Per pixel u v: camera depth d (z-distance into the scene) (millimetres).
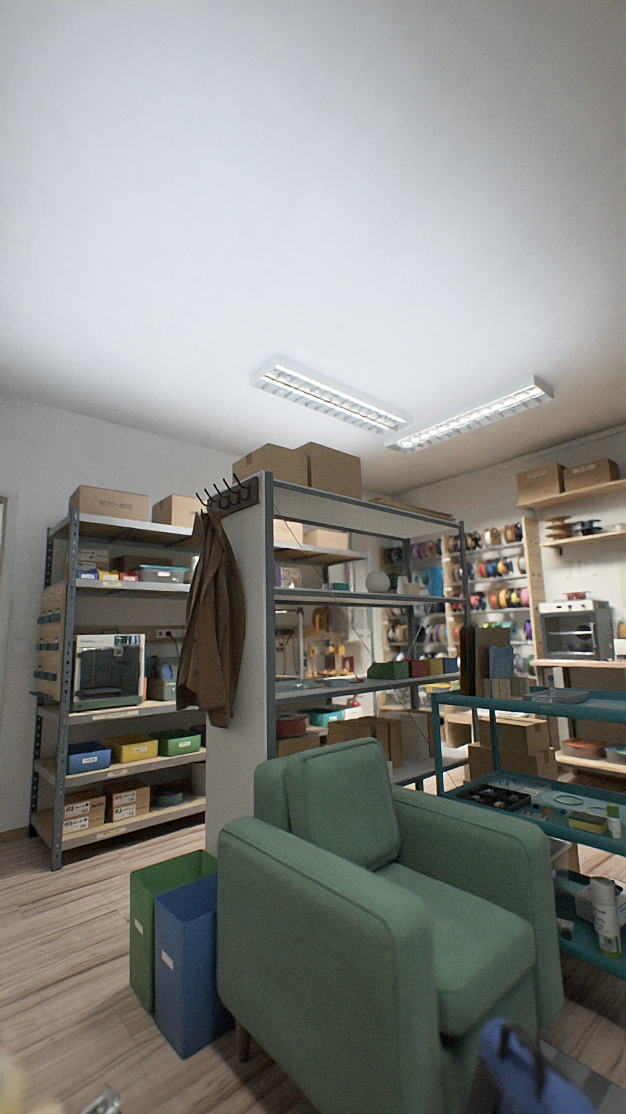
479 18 1235
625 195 1749
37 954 1727
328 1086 950
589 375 2978
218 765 1774
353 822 1359
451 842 1370
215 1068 1250
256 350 2634
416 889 1305
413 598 2196
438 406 3334
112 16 1213
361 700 4744
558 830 1438
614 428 3752
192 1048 1291
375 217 1815
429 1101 861
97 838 2500
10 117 1439
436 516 2437
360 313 2353
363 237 1904
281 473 1837
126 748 2721
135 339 2512
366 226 1854
